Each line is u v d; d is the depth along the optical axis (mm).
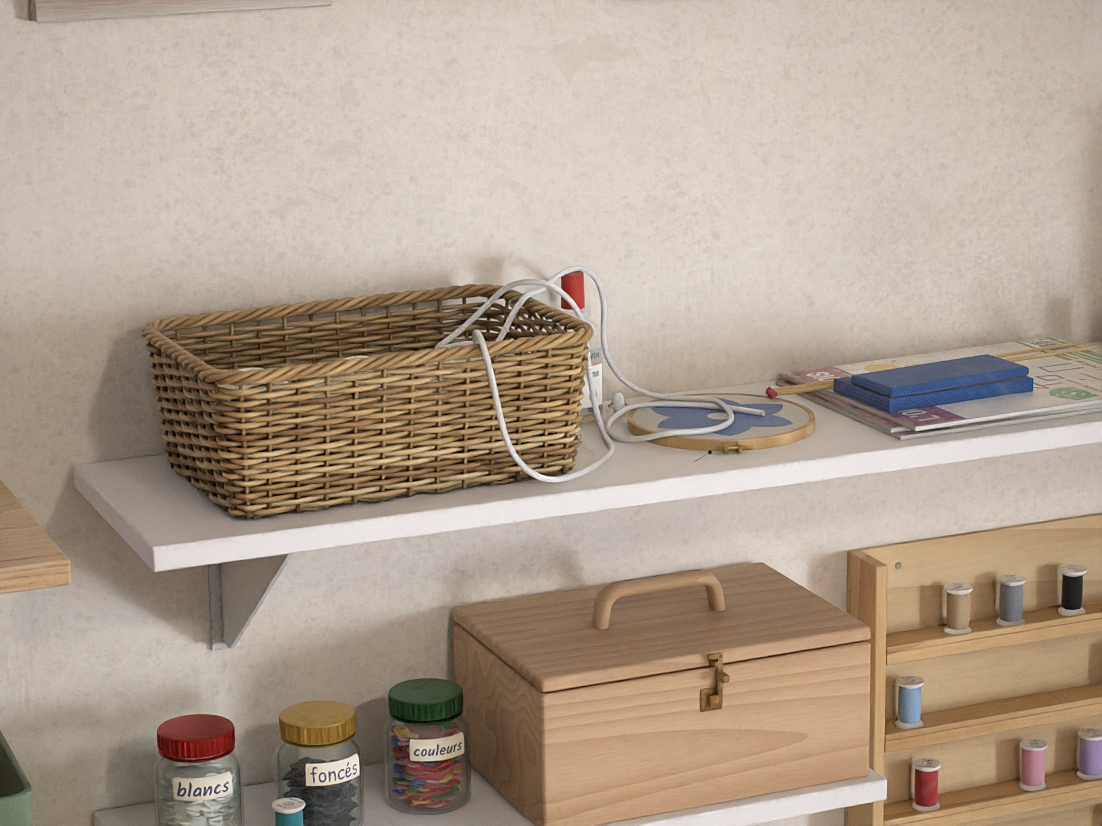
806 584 2519
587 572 2428
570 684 2207
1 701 2244
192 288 2228
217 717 2226
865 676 2316
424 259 2301
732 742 2279
